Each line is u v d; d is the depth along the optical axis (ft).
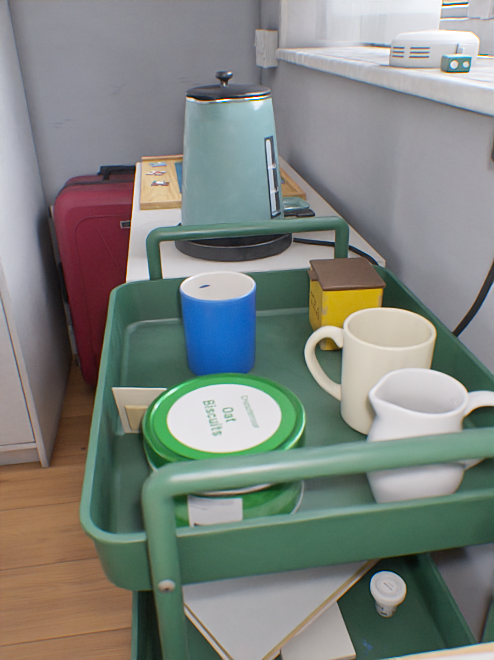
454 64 2.172
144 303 2.396
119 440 1.746
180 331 2.367
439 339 1.972
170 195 3.715
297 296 2.482
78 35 5.478
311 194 3.741
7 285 4.414
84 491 1.302
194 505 1.353
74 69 5.604
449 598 2.088
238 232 2.346
